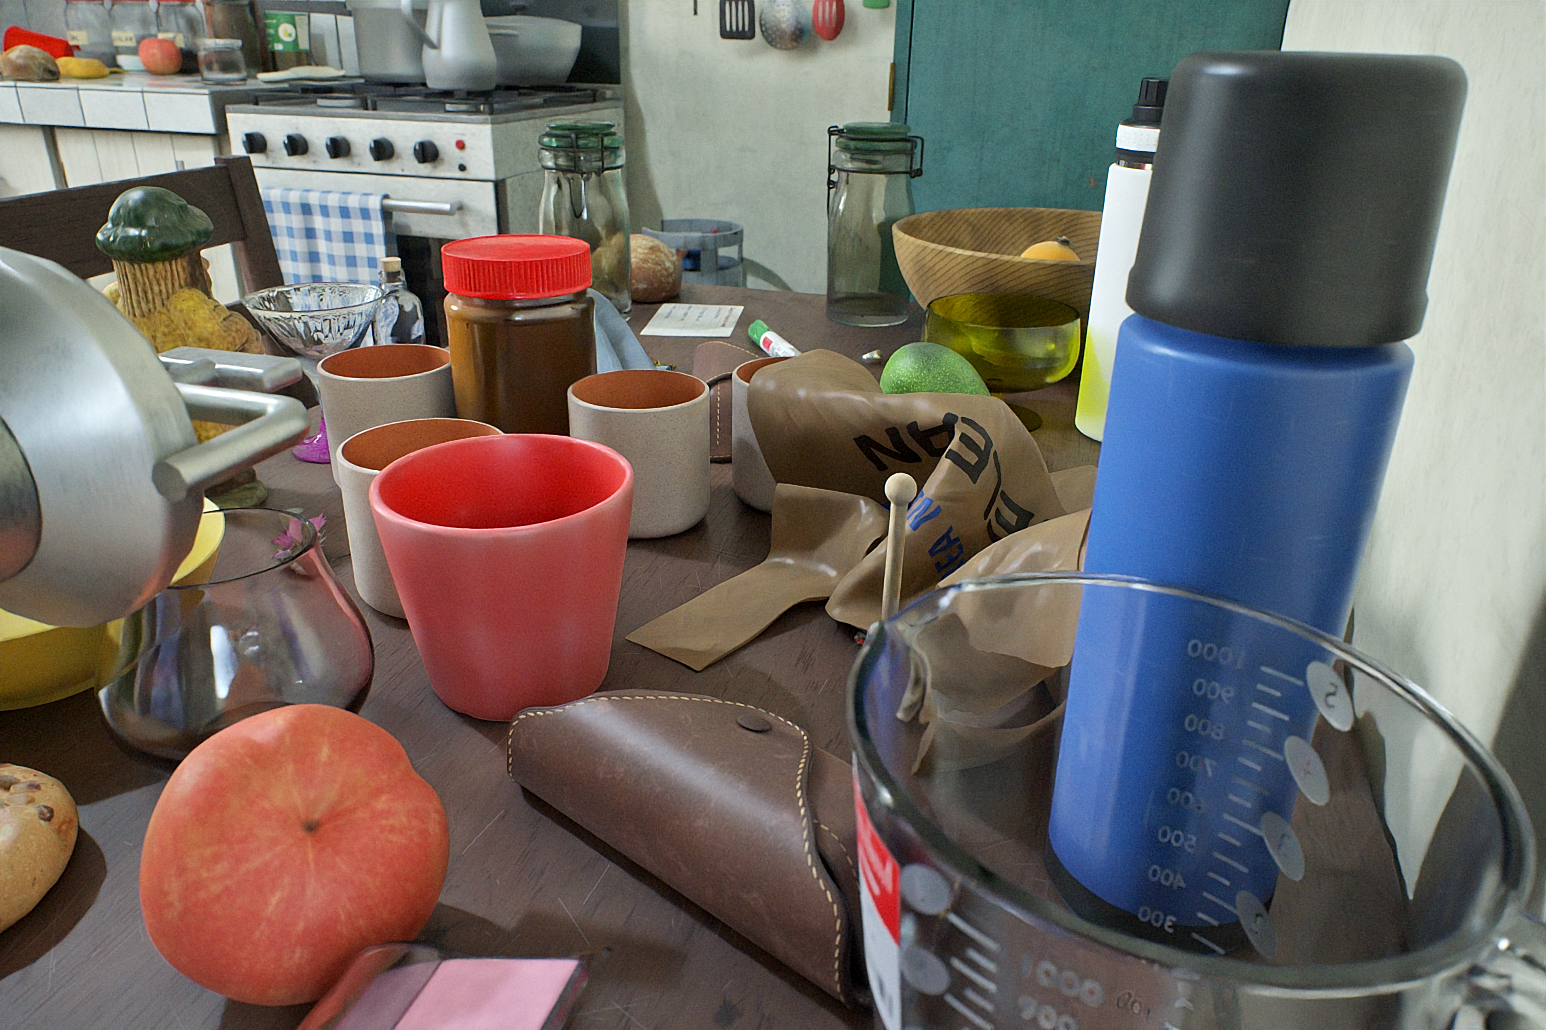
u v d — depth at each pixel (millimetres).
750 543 632
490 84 2001
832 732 463
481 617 432
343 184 1992
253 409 314
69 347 262
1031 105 1187
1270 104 258
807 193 2351
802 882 326
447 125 1896
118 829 401
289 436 300
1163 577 308
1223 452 287
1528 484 354
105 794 418
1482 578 382
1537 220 377
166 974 340
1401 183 259
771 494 654
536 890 376
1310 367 275
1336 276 265
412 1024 249
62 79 2232
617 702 393
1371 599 514
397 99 1932
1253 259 270
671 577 591
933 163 1239
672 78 2341
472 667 448
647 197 2458
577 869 386
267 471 720
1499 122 429
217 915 290
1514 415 373
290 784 305
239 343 629
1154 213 292
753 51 2272
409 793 322
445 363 700
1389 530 501
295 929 294
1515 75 418
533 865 387
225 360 351
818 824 340
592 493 502
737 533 644
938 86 1207
